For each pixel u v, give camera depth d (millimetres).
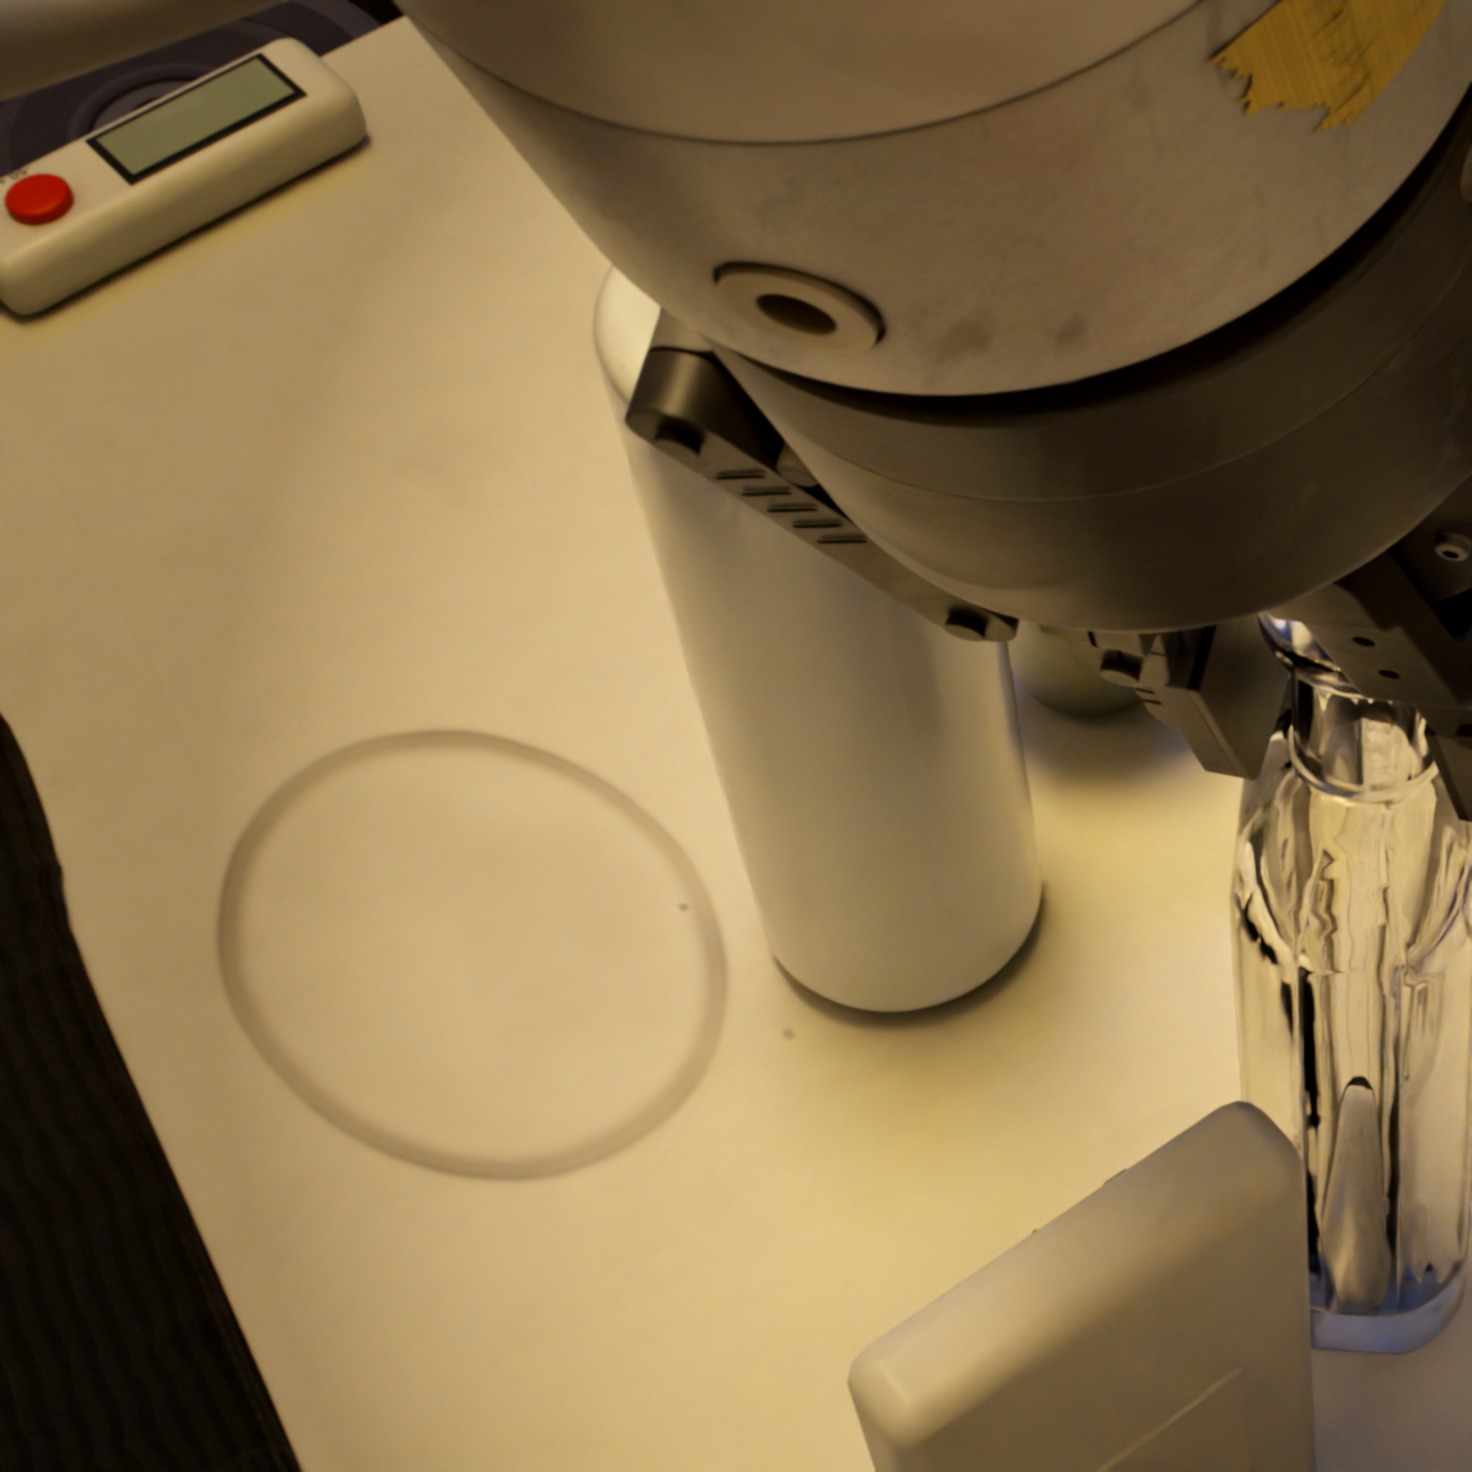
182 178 609
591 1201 486
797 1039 506
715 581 418
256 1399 460
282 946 515
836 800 455
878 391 220
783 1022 508
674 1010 509
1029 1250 370
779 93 171
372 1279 477
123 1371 461
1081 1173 492
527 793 535
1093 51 174
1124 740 546
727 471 318
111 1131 486
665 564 425
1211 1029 509
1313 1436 445
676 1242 482
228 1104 496
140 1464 452
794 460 313
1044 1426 377
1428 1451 464
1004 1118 498
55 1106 489
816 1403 466
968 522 238
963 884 483
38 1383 460
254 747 540
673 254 197
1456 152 220
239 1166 489
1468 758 357
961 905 486
